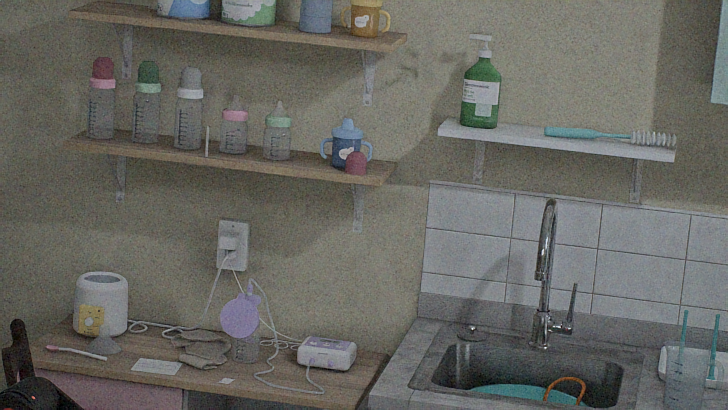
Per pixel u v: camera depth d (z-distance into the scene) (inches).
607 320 170.45
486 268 172.22
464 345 167.32
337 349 169.01
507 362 166.91
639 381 160.40
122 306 173.32
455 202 171.47
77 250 179.83
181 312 179.08
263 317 177.56
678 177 167.08
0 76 177.62
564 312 171.08
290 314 176.97
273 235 175.64
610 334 170.67
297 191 174.28
